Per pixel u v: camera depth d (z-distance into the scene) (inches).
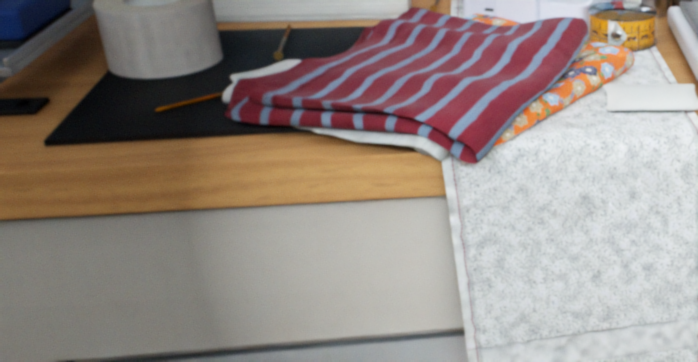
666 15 33.46
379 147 22.19
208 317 23.19
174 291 22.67
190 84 25.06
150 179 20.96
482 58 24.38
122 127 22.28
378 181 22.12
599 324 25.02
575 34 25.56
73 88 24.87
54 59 26.87
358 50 25.64
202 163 21.03
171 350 23.42
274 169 21.45
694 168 23.38
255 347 26.94
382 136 21.76
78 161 20.85
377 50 25.28
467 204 22.47
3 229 21.08
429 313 24.47
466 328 24.14
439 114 21.12
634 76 27.06
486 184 22.33
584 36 25.97
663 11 33.19
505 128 21.97
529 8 30.05
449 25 27.51
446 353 28.41
